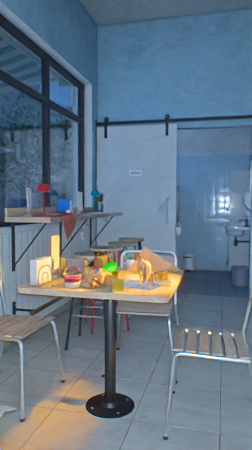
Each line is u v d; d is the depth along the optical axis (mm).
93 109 4919
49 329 3555
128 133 4904
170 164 4796
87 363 2801
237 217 6206
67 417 2092
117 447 1836
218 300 4663
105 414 2112
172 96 4793
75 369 2699
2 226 3141
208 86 4677
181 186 6759
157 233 4892
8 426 2006
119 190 4981
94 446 1843
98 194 4590
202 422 2050
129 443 1867
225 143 6532
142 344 3186
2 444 1857
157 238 4896
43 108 3897
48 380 2529
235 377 2585
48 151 3923
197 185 6690
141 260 1976
